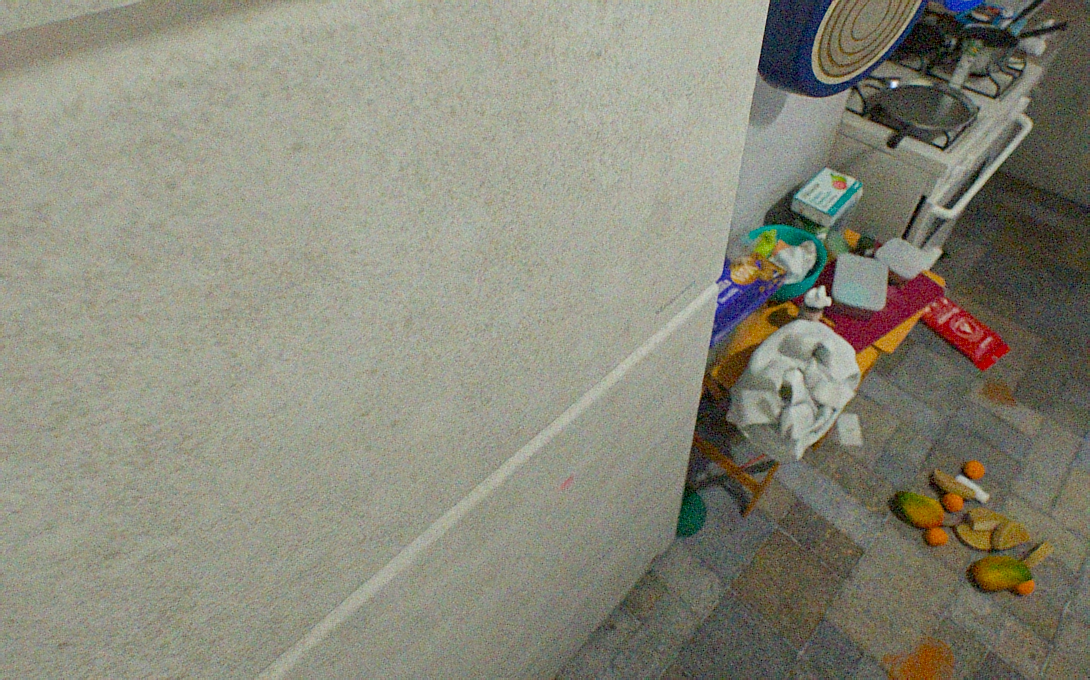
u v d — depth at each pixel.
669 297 0.668
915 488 1.860
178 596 0.355
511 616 0.879
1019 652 1.562
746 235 1.538
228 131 0.236
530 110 0.353
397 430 0.425
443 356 0.419
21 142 0.195
